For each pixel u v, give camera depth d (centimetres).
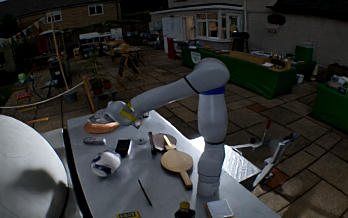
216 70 49.9
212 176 75.0
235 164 141.6
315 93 413.7
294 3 445.3
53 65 494.9
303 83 480.0
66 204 79.9
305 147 240.7
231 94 421.9
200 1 831.0
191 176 100.5
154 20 1074.8
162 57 808.4
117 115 63.5
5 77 777.4
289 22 512.5
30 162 71.8
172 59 762.7
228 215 70.4
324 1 368.7
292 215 142.6
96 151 123.0
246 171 133.3
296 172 199.4
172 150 116.8
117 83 523.8
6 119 88.5
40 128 321.4
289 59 443.0
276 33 580.6
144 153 120.5
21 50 922.1
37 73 748.9
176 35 871.6
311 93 414.4
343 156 207.4
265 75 383.0
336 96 254.3
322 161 208.0
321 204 145.5
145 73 596.0
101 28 1060.6
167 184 95.8
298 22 483.5
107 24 1094.9
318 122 295.9
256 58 399.3
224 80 51.4
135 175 102.6
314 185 174.0
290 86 398.0
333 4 343.1
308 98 388.8
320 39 446.9
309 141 251.3
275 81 367.9
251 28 665.9
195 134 292.0
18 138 77.8
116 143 131.0
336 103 258.2
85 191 90.2
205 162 71.3
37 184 67.0
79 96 454.3
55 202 72.1
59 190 79.8
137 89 473.1
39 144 88.7
